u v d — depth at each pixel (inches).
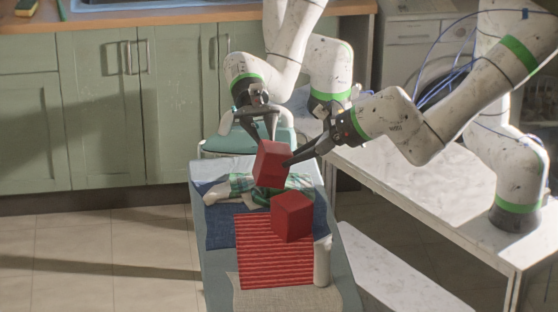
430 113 108.25
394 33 162.90
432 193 126.57
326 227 113.97
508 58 107.29
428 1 166.10
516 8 110.24
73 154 166.73
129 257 165.43
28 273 161.84
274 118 119.01
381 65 166.67
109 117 164.47
